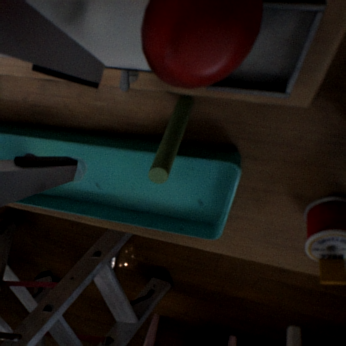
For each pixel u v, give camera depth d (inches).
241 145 10.06
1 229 63.61
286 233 11.64
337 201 10.08
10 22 3.53
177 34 3.18
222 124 9.83
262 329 65.24
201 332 73.02
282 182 10.42
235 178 10.22
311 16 7.15
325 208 10.01
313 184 10.13
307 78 7.95
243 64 8.18
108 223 14.30
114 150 10.68
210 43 3.18
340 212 9.74
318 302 55.49
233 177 10.62
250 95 8.62
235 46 3.18
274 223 11.53
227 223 12.20
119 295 53.55
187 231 12.15
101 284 53.14
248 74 8.29
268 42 7.72
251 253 12.78
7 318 103.54
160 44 3.34
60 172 5.53
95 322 86.17
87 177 12.76
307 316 58.60
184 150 10.29
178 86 3.76
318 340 61.91
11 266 81.23
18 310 96.91
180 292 66.01
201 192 11.49
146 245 60.13
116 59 5.66
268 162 10.14
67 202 13.73
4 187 4.60
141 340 84.45
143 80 9.27
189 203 11.98
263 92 8.15
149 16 3.39
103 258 48.22
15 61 10.17
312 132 9.15
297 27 7.36
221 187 11.10
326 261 9.87
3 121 12.48
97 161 12.09
